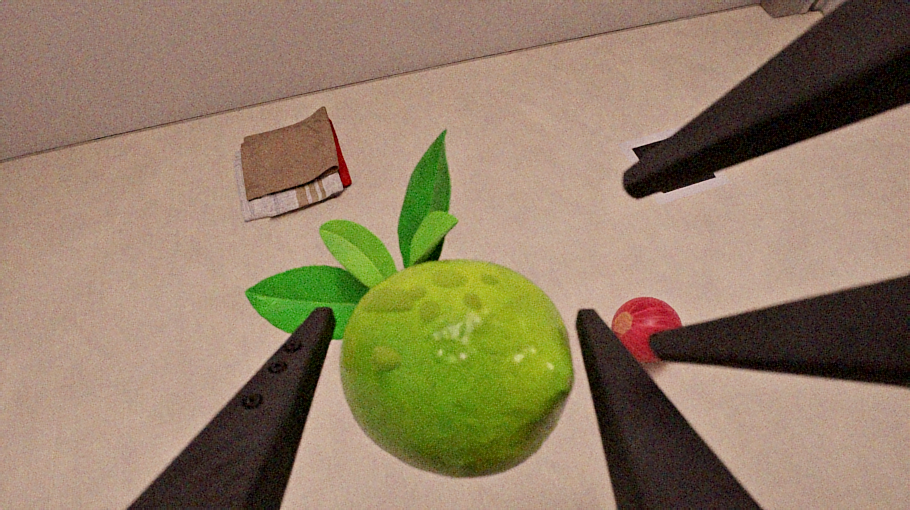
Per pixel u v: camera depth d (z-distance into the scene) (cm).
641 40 61.6
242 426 7.7
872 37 6.3
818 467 36.9
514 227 47.7
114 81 48.4
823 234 47.3
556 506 35.7
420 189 14.0
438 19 53.5
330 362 41.1
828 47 6.7
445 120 54.7
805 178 50.7
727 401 39.4
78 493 36.0
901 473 36.6
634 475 7.0
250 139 53.1
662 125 54.3
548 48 60.8
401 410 8.9
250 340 42.0
